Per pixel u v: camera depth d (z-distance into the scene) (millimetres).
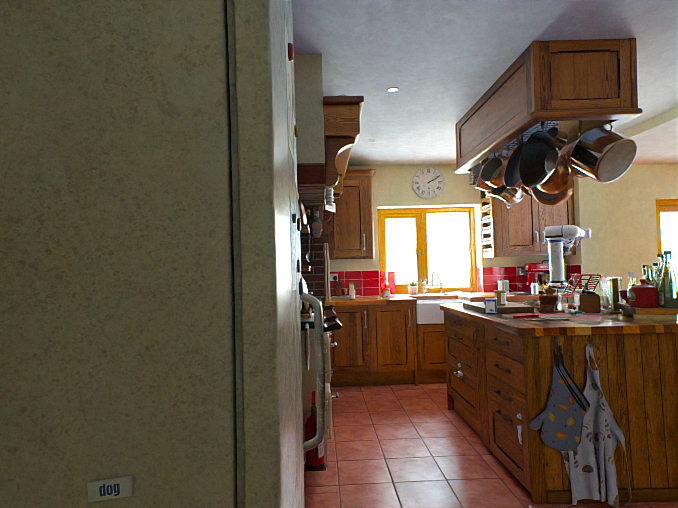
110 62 548
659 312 2440
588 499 2333
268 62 561
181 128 550
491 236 5280
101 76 547
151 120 548
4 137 539
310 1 2059
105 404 535
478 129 3352
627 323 2414
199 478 538
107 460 533
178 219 546
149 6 552
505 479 2584
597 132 2595
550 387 2352
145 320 540
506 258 5363
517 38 2455
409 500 2374
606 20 2321
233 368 552
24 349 533
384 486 2528
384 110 3476
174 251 545
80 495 531
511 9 2180
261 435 543
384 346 4620
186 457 538
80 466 532
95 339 537
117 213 543
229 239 551
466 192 5363
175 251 545
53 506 529
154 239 544
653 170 5350
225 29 564
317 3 2075
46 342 534
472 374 3175
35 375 532
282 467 565
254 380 545
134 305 540
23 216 537
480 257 5389
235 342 557
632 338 2382
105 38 548
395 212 5506
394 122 3768
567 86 2499
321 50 2508
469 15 2214
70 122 543
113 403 536
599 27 2385
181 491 537
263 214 551
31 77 543
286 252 654
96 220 541
